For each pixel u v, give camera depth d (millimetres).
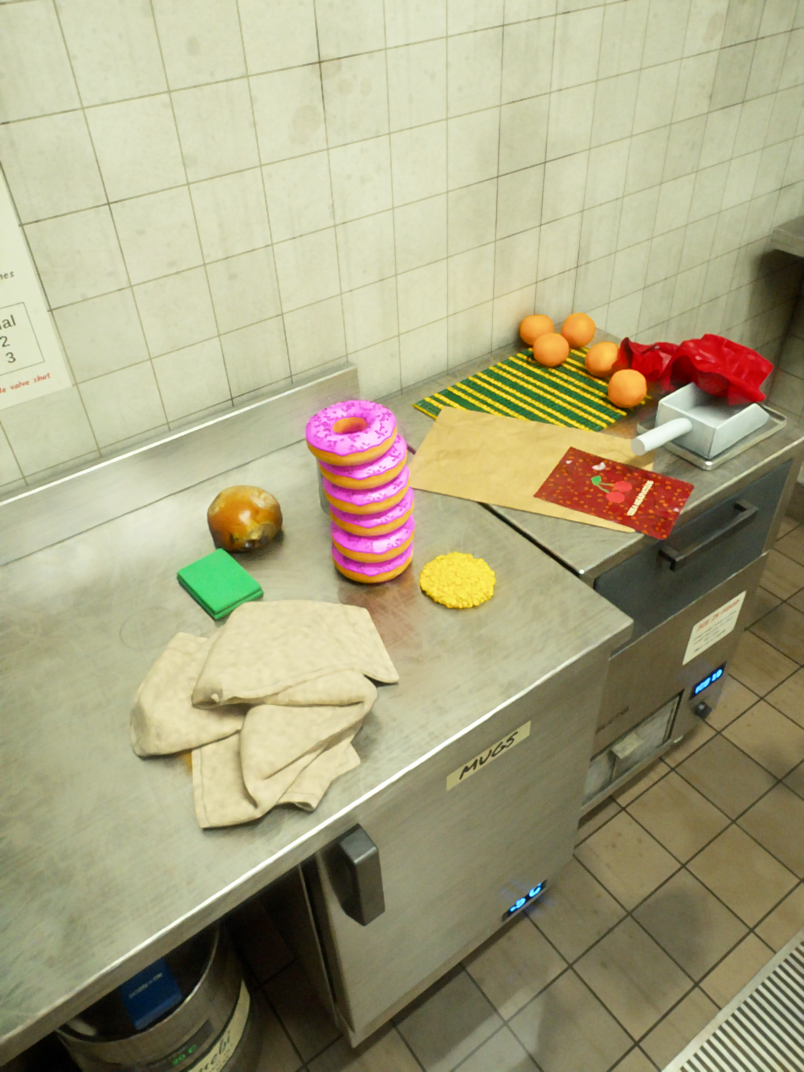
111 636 988
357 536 1001
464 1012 1396
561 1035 1365
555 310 1522
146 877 759
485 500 1154
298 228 1119
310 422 941
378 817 893
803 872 1556
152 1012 1006
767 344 2069
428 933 1159
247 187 1047
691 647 1422
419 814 949
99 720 895
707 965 1439
